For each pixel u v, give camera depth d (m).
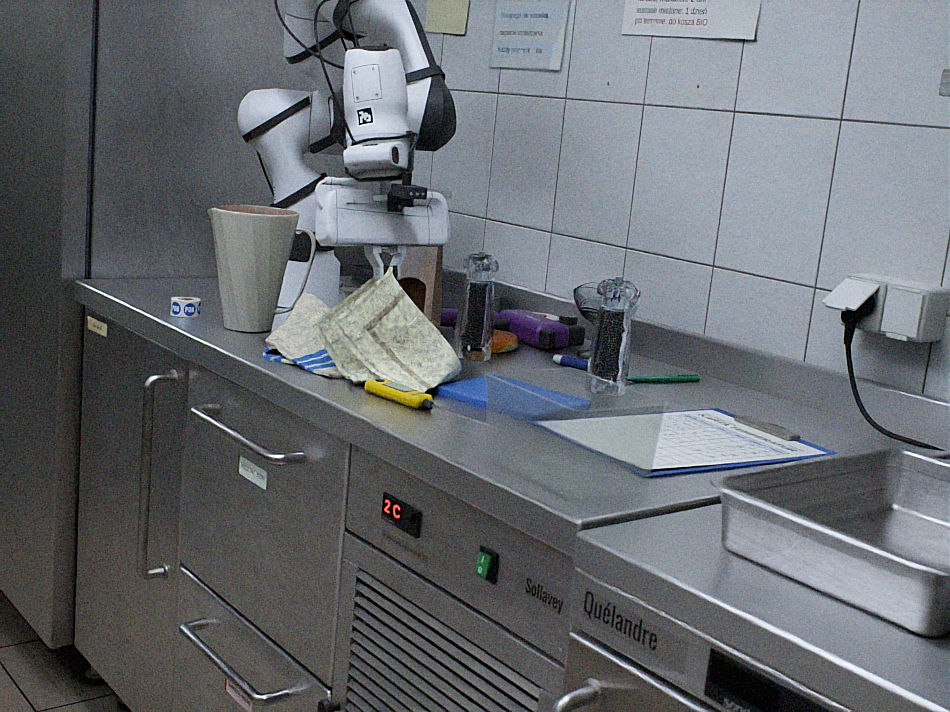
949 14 1.583
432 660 1.400
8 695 2.412
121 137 2.239
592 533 1.121
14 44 2.369
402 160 1.591
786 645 0.935
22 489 2.462
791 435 1.522
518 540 1.257
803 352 1.792
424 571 1.397
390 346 1.616
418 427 1.430
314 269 2.144
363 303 1.613
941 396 1.618
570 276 2.193
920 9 1.616
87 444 2.263
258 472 1.715
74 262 2.237
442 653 1.383
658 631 1.047
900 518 1.254
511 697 1.329
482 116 2.374
